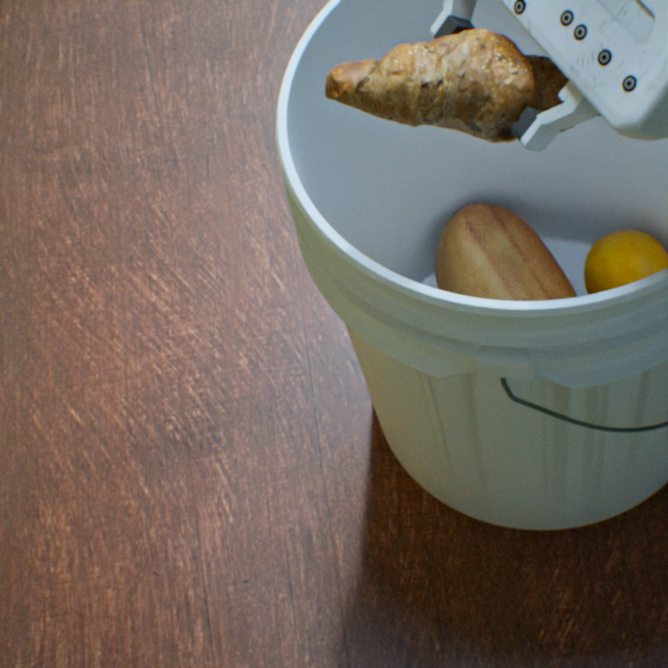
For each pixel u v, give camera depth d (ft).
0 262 4.165
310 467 3.691
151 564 3.605
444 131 3.496
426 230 3.758
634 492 3.432
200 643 3.479
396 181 3.516
